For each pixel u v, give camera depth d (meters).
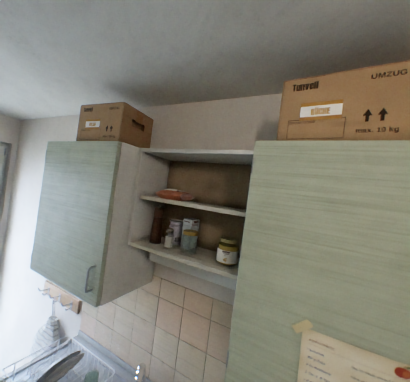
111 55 0.775
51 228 1.011
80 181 0.930
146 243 0.936
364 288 0.443
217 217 0.970
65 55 0.815
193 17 0.558
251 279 0.552
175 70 0.817
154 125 1.202
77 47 0.755
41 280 1.633
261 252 0.546
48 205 1.038
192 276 1.017
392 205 0.431
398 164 0.432
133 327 1.159
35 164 1.810
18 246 1.843
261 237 0.548
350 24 0.520
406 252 0.417
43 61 0.882
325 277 0.476
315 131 0.567
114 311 1.235
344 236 0.465
